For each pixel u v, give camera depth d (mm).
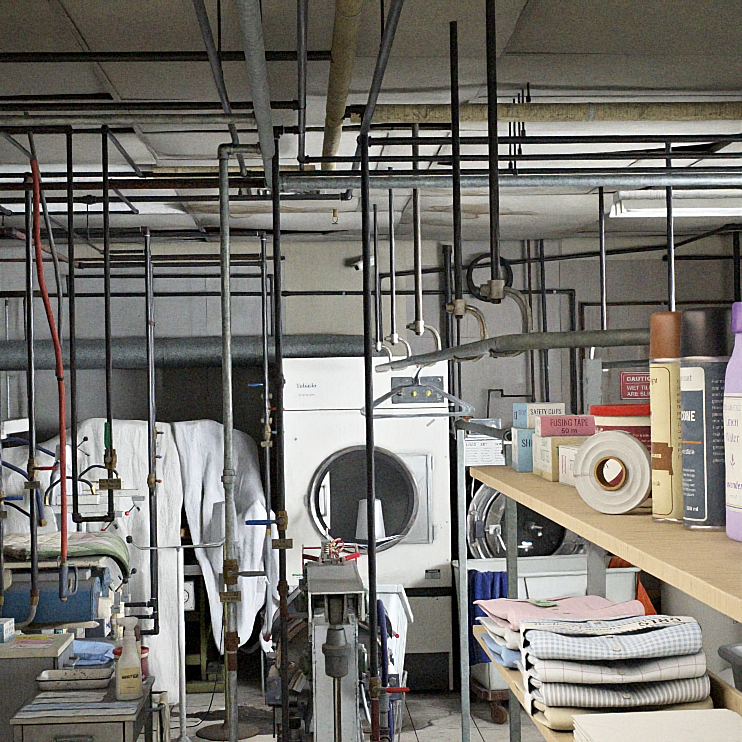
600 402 2515
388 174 4699
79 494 6404
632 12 3512
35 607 5415
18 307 9062
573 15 3545
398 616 5672
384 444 7751
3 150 5332
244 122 3442
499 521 7826
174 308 9117
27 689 5076
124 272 9101
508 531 3727
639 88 4413
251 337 8841
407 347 6069
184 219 7756
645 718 1651
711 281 9312
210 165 5904
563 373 9252
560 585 7111
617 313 9276
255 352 8772
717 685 1812
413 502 7730
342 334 9173
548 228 8495
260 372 9143
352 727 4374
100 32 3627
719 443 1398
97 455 7909
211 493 7863
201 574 7655
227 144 3877
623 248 9280
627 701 1736
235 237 8848
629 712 1779
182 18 3481
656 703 1743
